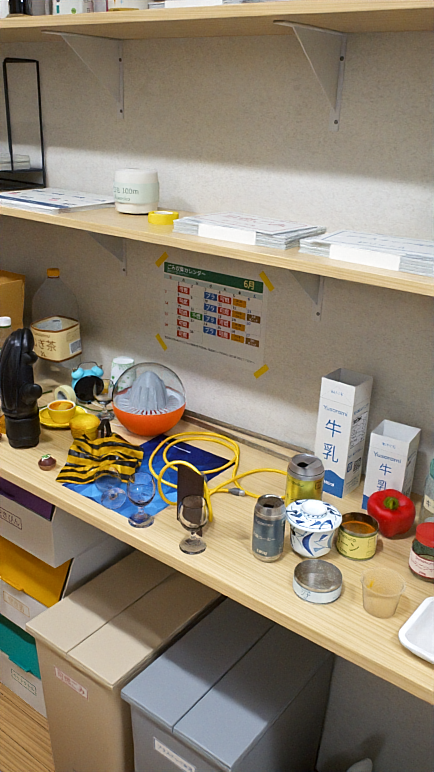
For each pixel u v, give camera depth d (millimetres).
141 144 1540
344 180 1271
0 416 1626
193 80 1409
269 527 1111
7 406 1423
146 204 1428
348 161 1256
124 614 1594
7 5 1434
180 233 1257
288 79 1282
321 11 945
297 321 1421
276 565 1137
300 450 1503
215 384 1609
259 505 1113
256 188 1391
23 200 1505
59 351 1726
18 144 1789
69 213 1428
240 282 1480
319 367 1421
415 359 1287
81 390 1684
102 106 1578
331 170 1281
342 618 1025
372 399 1366
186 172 1486
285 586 1088
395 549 1189
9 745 1812
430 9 872
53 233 1804
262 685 1413
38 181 1783
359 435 1321
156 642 1515
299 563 1095
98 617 1582
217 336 1563
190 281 1565
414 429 1274
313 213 1329
